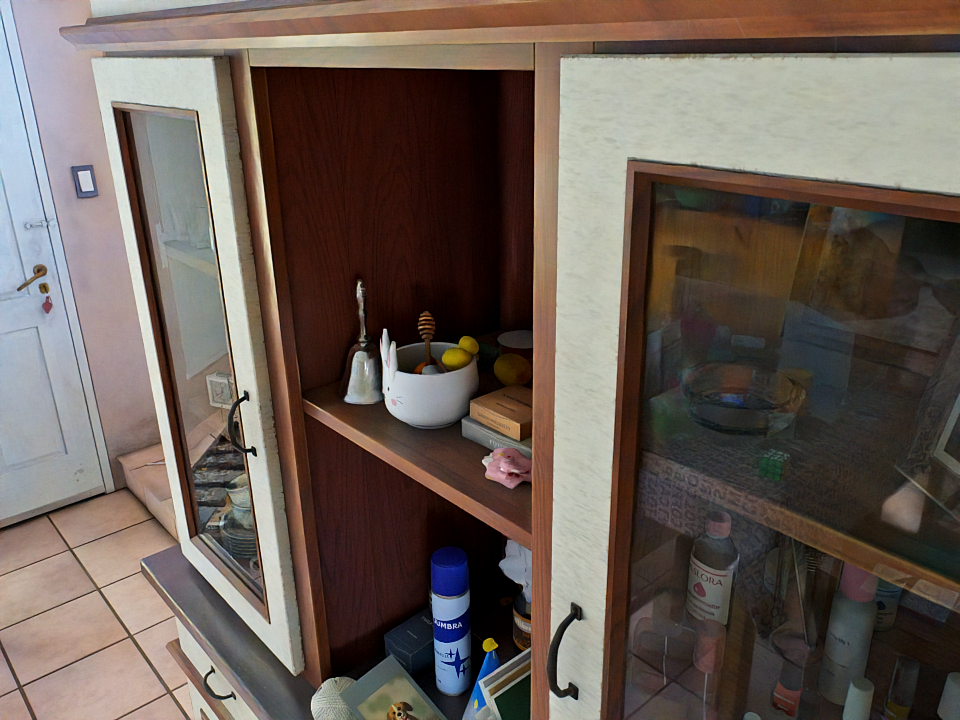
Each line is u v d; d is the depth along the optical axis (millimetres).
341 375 1111
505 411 900
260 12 755
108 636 2663
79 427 3367
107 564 3037
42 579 2957
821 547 533
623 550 607
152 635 2664
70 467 3386
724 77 442
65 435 3338
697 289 727
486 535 1416
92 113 3084
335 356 1096
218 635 1360
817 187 416
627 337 543
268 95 934
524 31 531
